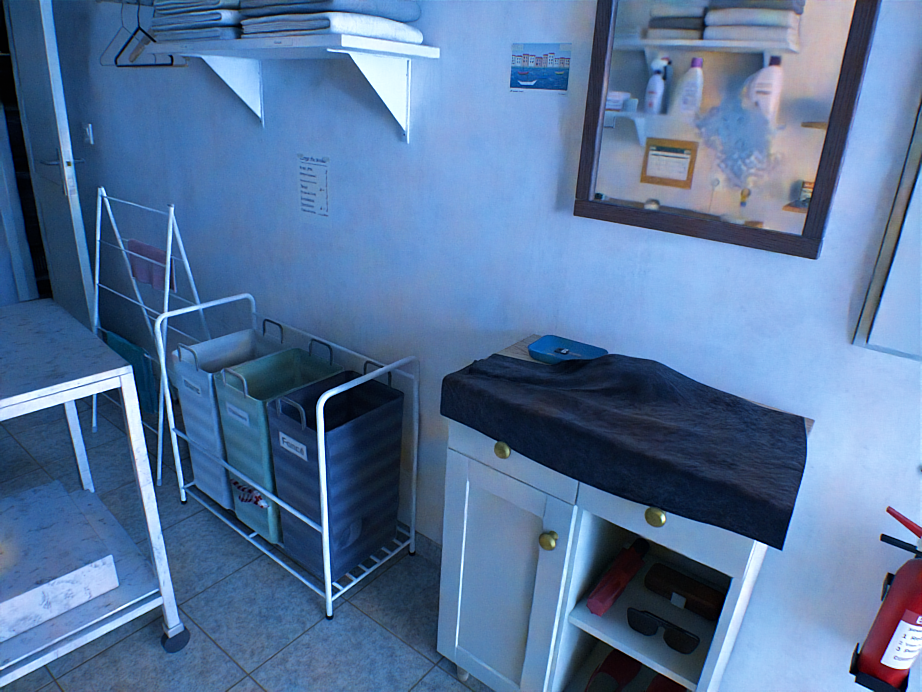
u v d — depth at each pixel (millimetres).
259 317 2130
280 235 1927
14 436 2392
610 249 1251
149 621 1601
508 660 1291
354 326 1822
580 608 1194
